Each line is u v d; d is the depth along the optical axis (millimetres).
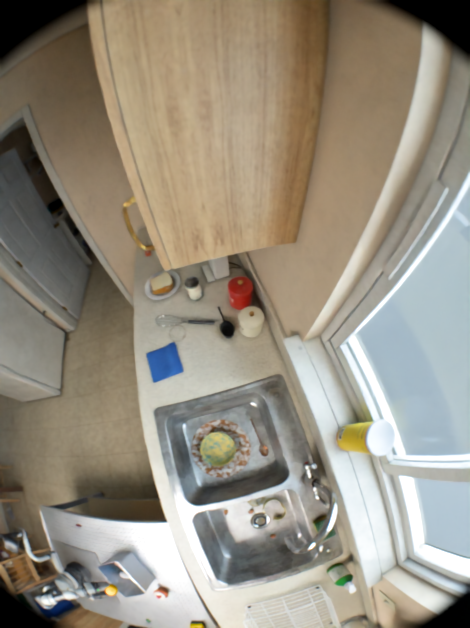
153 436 648
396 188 183
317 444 602
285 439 637
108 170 861
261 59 118
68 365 1720
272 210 371
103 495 1103
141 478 1230
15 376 994
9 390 1107
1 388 1027
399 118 102
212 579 342
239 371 774
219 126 208
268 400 708
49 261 1533
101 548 464
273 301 783
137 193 263
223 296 956
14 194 877
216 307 925
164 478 569
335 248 333
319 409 500
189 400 717
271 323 823
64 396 1547
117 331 1918
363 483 379
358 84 110
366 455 419
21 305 1216
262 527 588
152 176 248
